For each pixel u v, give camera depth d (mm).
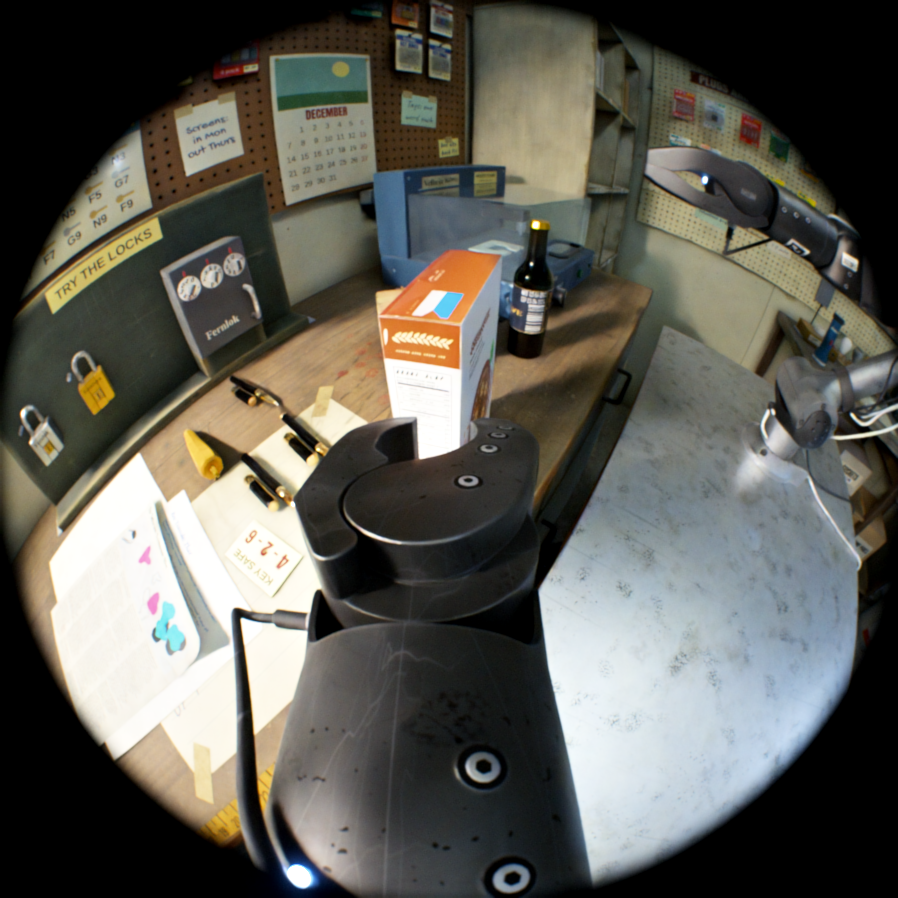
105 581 239
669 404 402
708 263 1054
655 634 222
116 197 213
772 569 241
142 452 375
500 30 394
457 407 214
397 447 152
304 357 503
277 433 394
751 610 219
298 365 489
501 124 656
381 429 141
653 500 307
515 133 661
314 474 102
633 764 153
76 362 253
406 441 159
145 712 160
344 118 438
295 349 520
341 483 97
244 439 389
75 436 294
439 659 55
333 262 675
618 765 155
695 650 206
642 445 354
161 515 308
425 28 351
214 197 332
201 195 311
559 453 374
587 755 165
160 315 363
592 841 112
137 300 316
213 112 246
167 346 398
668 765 145
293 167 440
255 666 220
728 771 122
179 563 272
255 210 404
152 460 365
